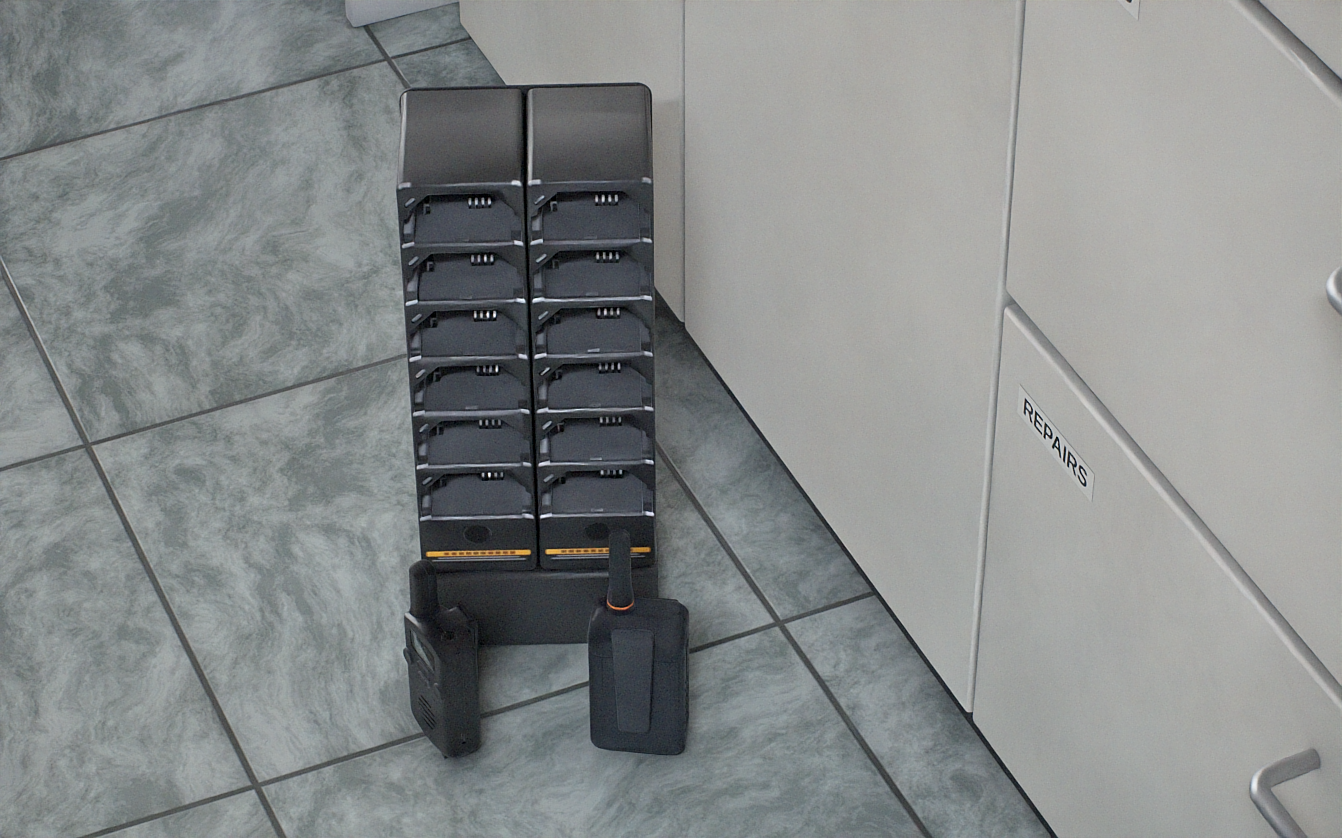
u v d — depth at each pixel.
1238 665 1.563
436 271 1.933
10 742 2.017
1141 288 1.553
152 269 2.369
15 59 2.571
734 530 2.159
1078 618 1.715
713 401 2.256
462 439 2.007
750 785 1.989
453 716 1.969
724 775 1.996
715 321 2.094
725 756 2.008
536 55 2.276
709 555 2.142
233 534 2.159
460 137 1.893
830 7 1.797
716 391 2.264
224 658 2.072
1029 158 1.625
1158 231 1.522
